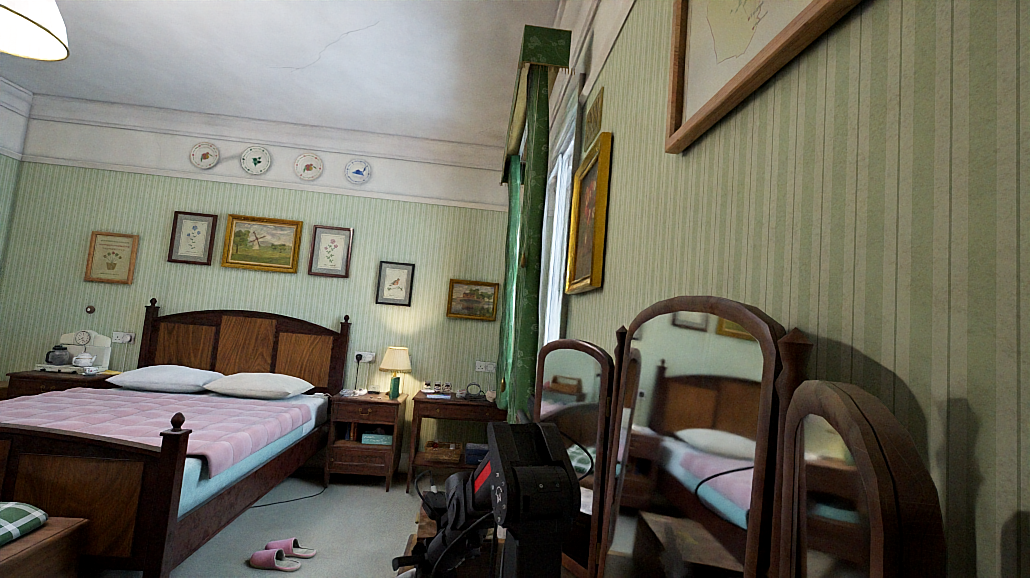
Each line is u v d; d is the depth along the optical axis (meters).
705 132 0.869
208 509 2.045
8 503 1.572
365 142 4.056
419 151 4.101
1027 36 0.350
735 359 0.527
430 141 4.019
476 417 3.538
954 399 0.379
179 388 3.303
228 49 2.869
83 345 3.556
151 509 1.722
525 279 1.948
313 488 3.399
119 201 3.907
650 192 1.134
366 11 2.394
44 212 3.853
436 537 0.780
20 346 3.762
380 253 4.049
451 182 4.146
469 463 3.596
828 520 0.268
